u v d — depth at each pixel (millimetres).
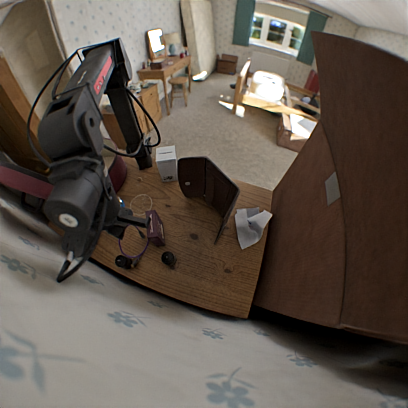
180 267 432
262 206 531
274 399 59
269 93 1988
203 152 1890
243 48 2901
